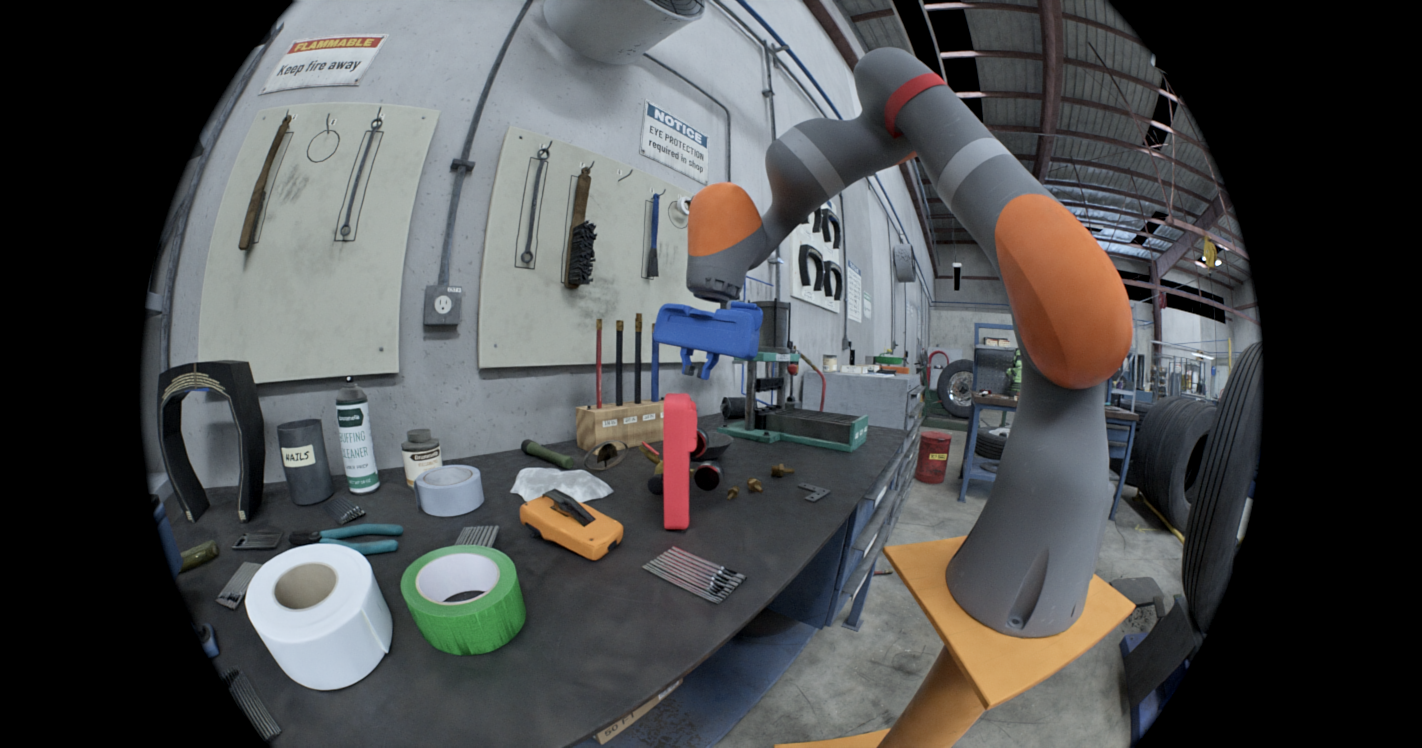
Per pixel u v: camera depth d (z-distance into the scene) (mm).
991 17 1979
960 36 2979
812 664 956
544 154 702
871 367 2217
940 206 10701
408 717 93
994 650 199
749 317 530
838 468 695
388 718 82
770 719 726
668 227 1061
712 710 620
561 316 821
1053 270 194
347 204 369
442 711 114
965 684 261
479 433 715
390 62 312
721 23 1181
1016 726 357
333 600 120
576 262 776
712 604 292
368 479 393
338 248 380
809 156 420
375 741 55
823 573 717
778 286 1608
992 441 3074
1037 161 5384
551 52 645
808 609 742
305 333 350
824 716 707
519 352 745
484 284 658
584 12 516
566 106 743
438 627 168
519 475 547
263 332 263
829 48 2583
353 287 426
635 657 218
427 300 558
